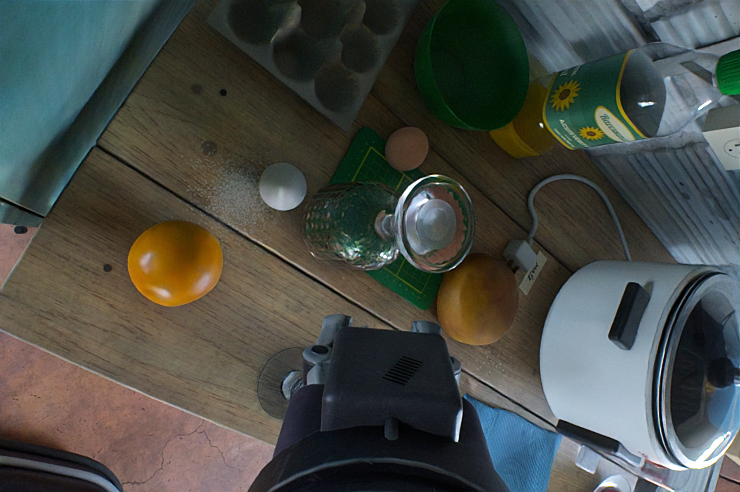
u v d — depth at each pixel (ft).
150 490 4.044
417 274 1.818
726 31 1.437
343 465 0.330
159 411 4.062
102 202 1.299
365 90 1.596
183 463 4.177
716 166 1.958
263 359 1.545
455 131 1.891
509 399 2.165
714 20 1.421
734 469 4.412
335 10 1.552
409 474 0.330
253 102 1.489
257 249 1.518
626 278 1.911
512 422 2.117
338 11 1.547
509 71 1.827
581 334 1.895
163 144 1.367
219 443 4.327
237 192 1.477
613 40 1.669
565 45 1.801
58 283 1.253
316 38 1.550
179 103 1.383
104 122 2.183
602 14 1.598
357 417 0.360
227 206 1.464
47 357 3.628
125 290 1.337
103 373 1.317
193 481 4.225
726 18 1.411
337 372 0.382
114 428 3.889
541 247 2.165
